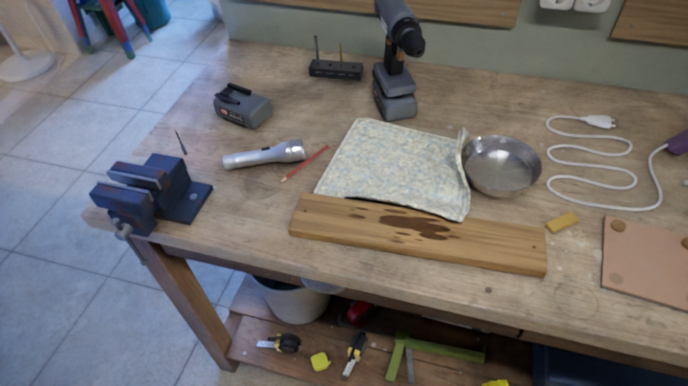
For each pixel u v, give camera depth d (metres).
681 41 0.946
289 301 1.324
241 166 0.923
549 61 1.072
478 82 1.095
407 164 0.913
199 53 2.856
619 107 1.013
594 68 1.054
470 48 1.102
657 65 1.009
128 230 0.779
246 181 0.912
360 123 1.001
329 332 1.462
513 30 1.040
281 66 1.173
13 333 1.666
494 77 1.105
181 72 2.727
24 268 1.851
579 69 1.066
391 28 0.847
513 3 0.983
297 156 0.915
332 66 1.118
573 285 0.732
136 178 0.771
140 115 2.473
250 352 1.429
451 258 0.757
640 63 1.016
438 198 0.851
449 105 1.042
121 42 2.763
